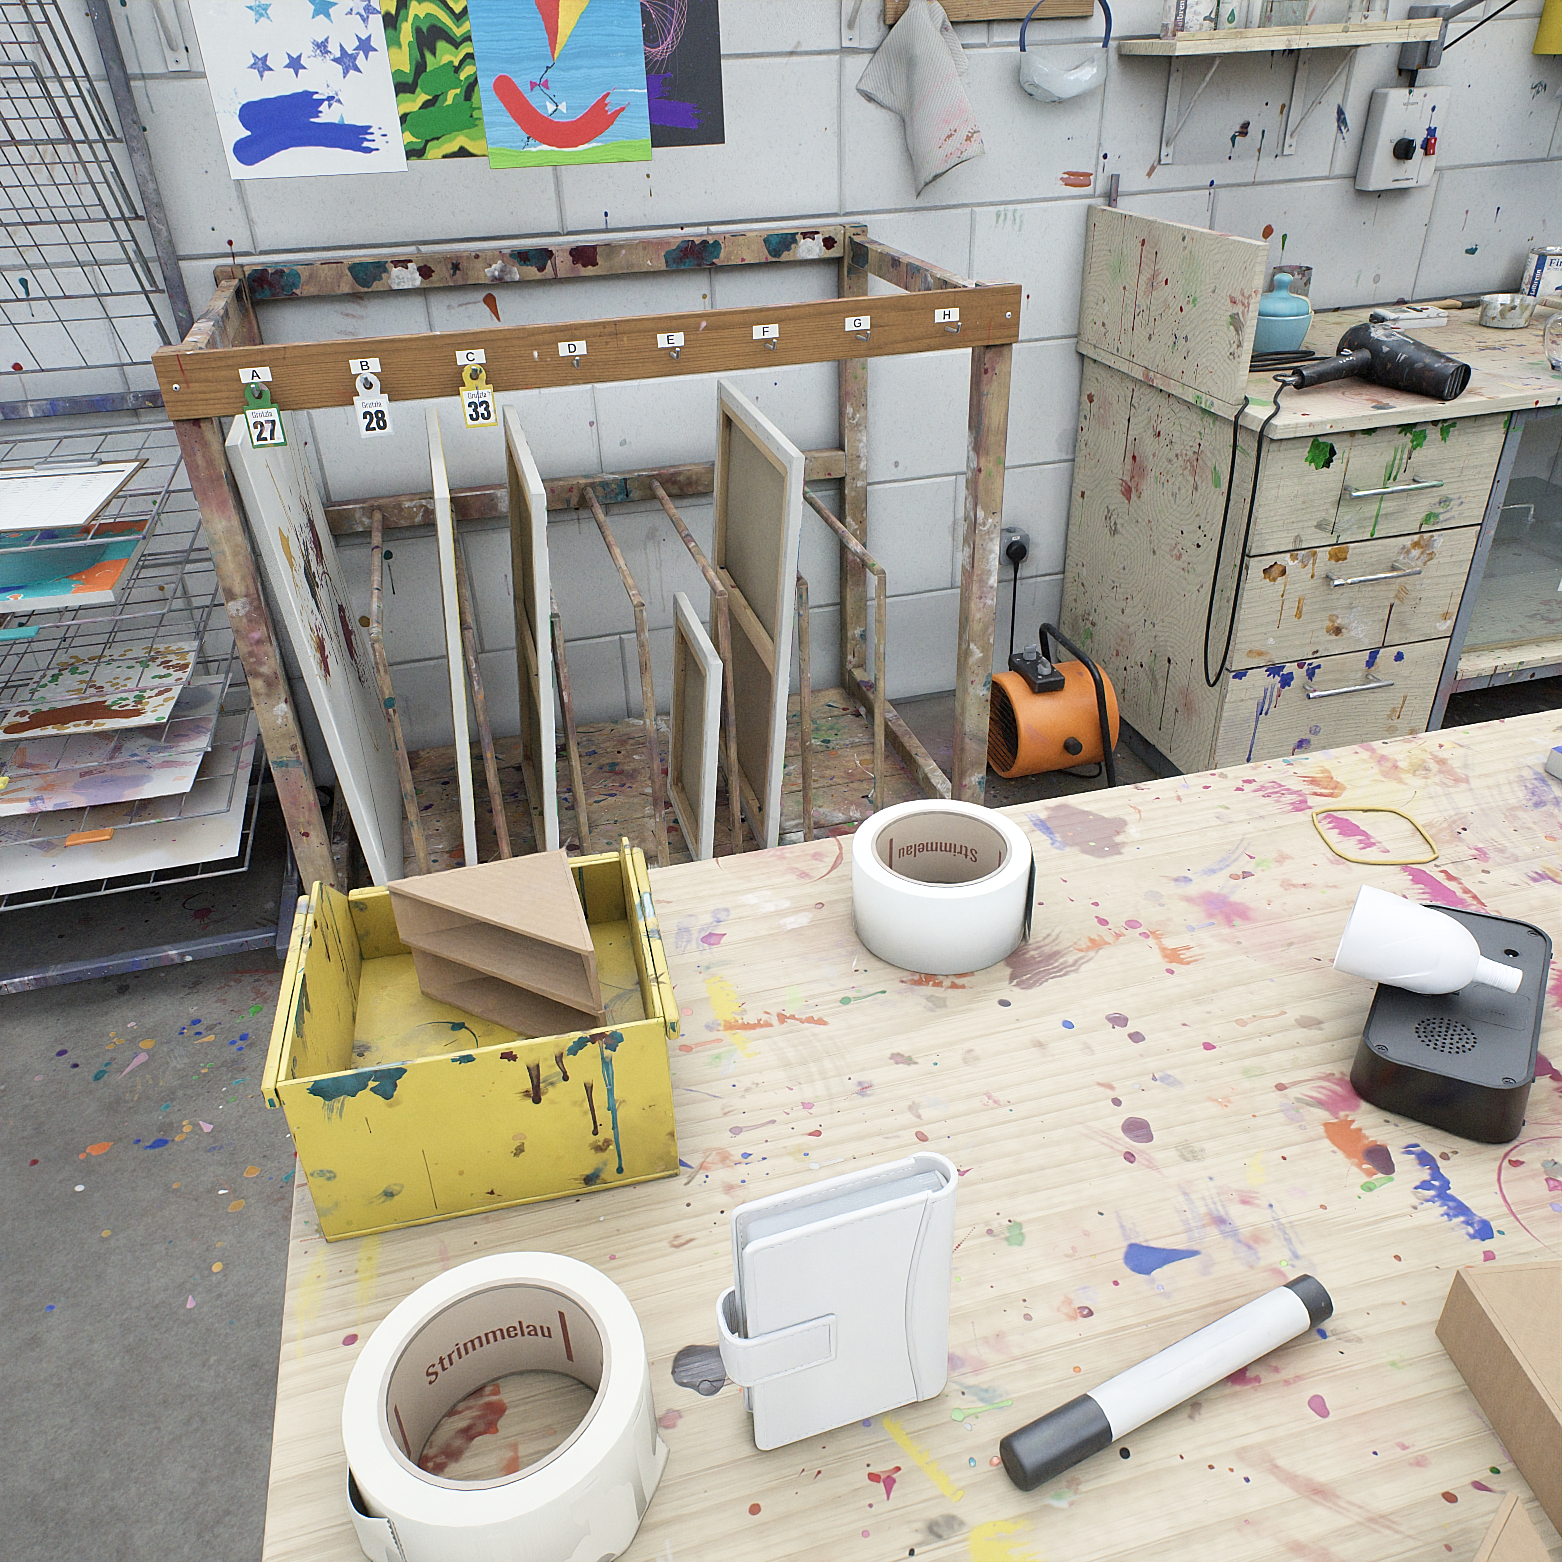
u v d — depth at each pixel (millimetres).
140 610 2297
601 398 2325
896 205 2296
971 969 666
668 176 2173
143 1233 1635
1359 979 654
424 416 2259
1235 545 2120
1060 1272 507
